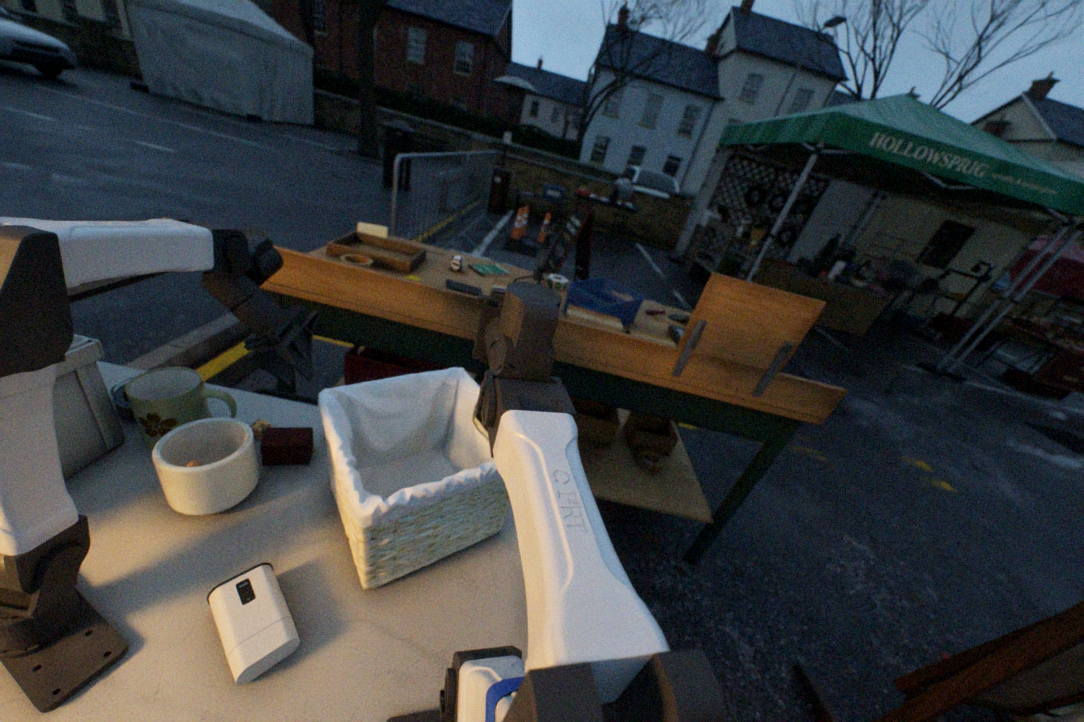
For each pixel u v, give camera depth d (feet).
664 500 5.045
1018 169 12.813
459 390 2.385
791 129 14.649
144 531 1.854
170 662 1.485
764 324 3.473
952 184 17.974
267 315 2.030
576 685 0.528
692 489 5.355
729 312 3.442
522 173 26.421
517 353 1.208
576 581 0.668
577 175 26.161
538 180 26.562
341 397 2.061
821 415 3.897
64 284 1.151
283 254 3.473
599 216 27.415
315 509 2.153
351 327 3.918
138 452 2.196
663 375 3.802
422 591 1.918
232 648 1.469
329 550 1.981
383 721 1.484
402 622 1.783
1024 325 17.492
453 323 3.688
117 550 1.761
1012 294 27.927
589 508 0.821
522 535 0.853
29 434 1.216
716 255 24.377
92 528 1.813
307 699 1.487
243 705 1.432
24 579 1.275
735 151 21.470
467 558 2.118
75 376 1.890
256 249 2.011
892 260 21.457
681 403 4.082
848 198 22.265
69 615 1.463
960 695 2.989
